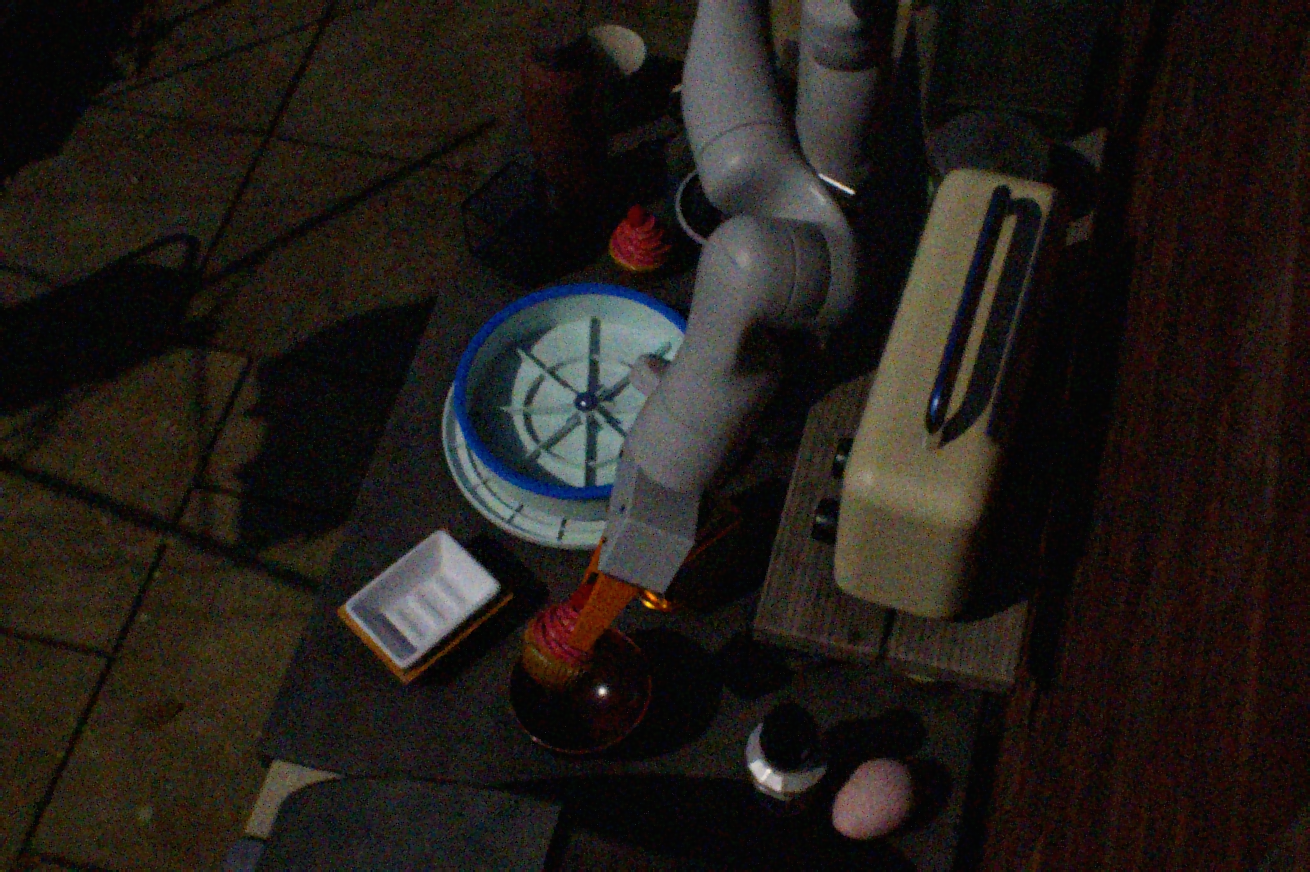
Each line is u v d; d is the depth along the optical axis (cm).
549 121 170.9
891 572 106.4
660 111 193.0
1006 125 126.3
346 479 274.4
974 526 100.3
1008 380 102.8
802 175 114.6
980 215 110.2
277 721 155.3
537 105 169.8
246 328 290.7
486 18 327.8
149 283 296.0
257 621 261.6
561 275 181.1
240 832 244.1
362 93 318.2
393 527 165.6
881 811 144.3
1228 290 69.8
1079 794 86.3
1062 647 110.6
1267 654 48.3
